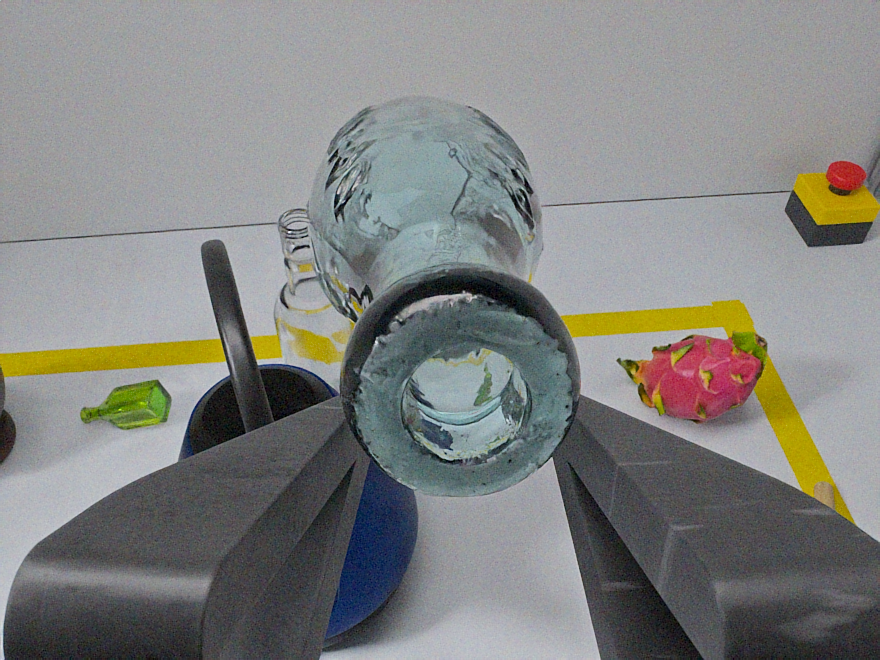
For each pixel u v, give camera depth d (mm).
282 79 748
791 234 868
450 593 577
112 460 656
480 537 609
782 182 913
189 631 69
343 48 731
